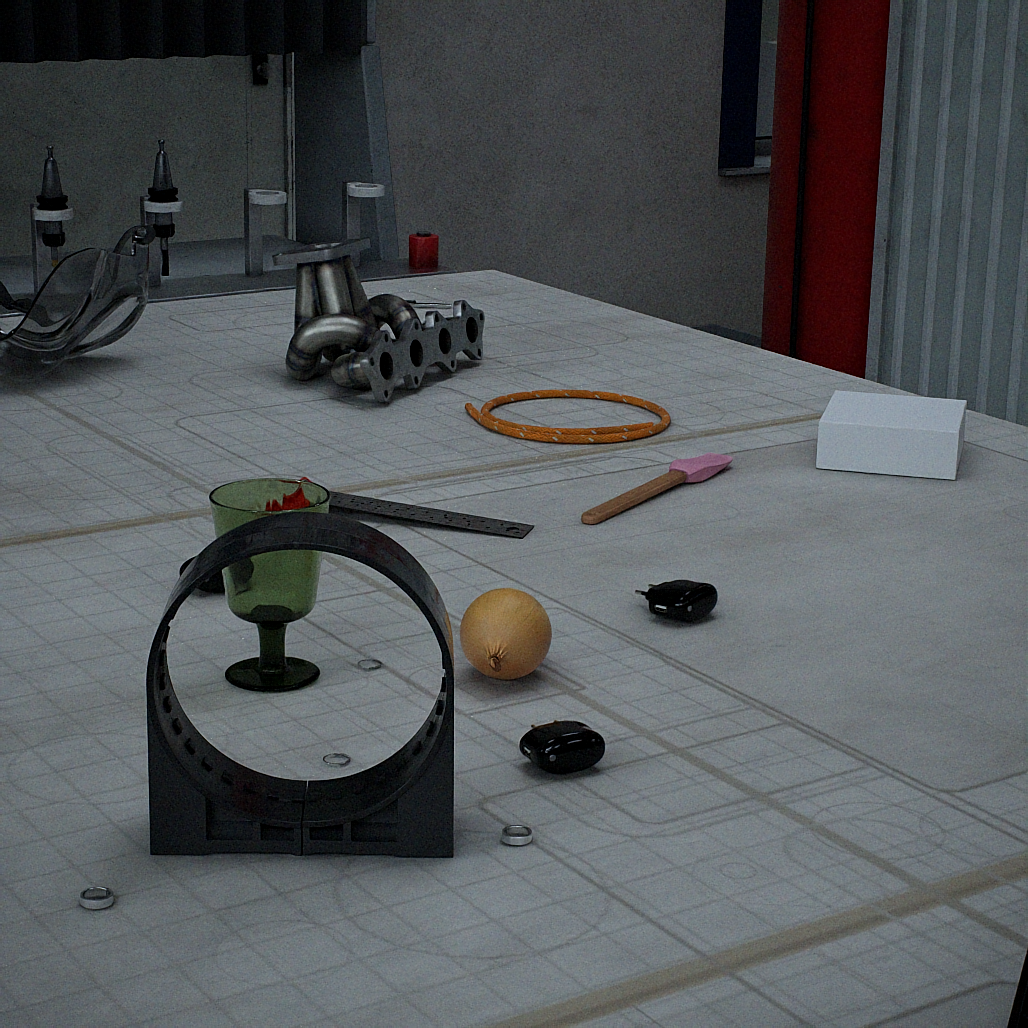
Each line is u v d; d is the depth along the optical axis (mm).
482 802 1536
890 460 2381
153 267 3408
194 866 1430
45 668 1773
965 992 1288
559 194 5879
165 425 2538
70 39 3578
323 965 1305
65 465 2363
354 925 1355
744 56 6103
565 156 5858
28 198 5054
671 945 1337
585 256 5978
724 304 6296
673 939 1345
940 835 1498
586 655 1826
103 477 2321
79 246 5154
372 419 2584
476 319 2863
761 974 1305
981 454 2481
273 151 5373
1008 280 4563
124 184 5177
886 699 1742
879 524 2208
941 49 4629
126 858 1439
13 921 1351
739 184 6215
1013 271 4547
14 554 2060
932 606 1964
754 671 1797
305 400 2668
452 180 5680
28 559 2046
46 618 1889
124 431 2508
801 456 2458
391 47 5482
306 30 3825
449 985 1285
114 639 1841
